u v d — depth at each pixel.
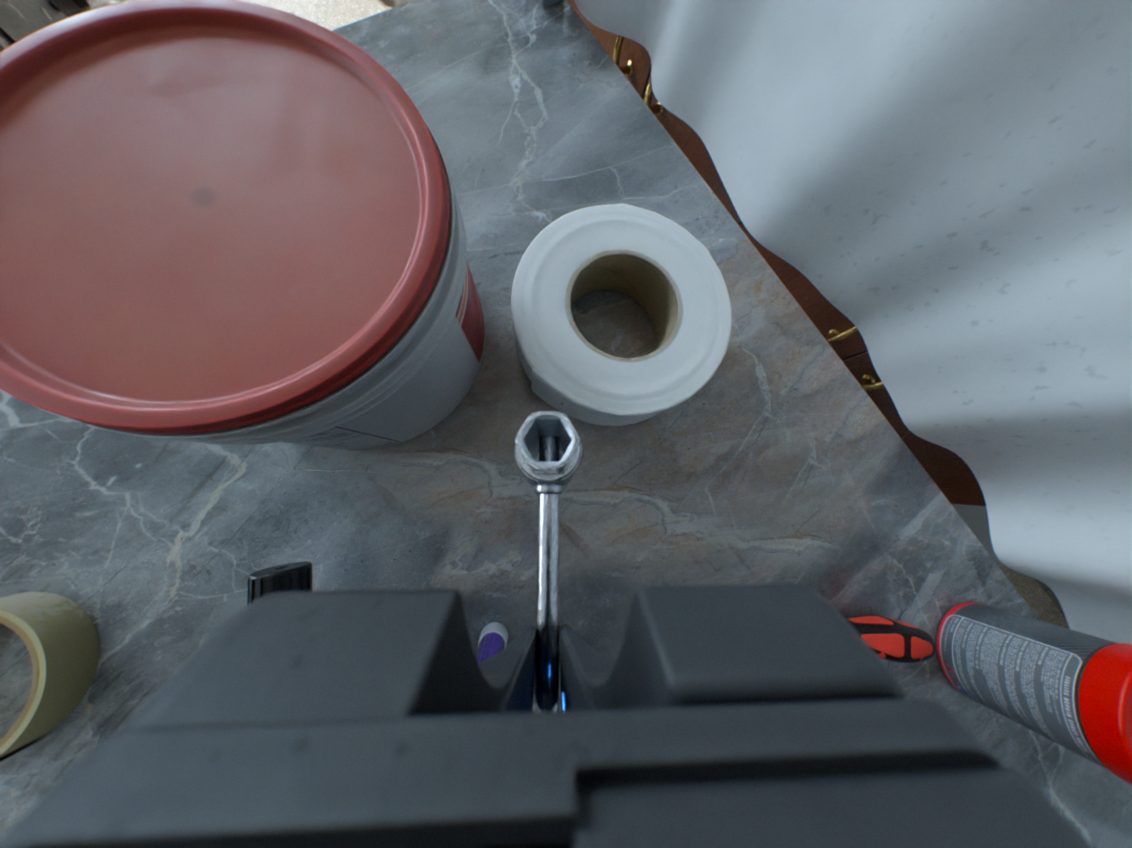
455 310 0.176
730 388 0.303
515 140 0.318
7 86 0.136
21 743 0.200
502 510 0.266
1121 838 0.278
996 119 0.187
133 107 0.142
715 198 0.332
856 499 0.299
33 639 0.202
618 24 0.342
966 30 0.171
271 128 0.147
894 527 0.299
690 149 0.635
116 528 0.237
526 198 0.310
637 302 0.306
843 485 0.300
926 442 0.574
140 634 0.229
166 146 0.141
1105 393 0.204
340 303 0.138
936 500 0.307
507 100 0.324
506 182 0.310
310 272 0.139
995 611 0.272
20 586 0.226
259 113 0.147
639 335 0.301
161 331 0.129
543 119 0.325
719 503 0.285
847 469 0.303
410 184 0.150
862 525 0.296
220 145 0.143
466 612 0.252
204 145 0.142
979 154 0.200
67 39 0.140
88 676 0.220
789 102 0.254
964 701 0.282
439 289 0.151
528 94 0.327
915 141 0.212
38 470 0.237
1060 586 0.296
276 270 0.138
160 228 0.135
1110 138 0.166
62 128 0.137
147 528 0.239
